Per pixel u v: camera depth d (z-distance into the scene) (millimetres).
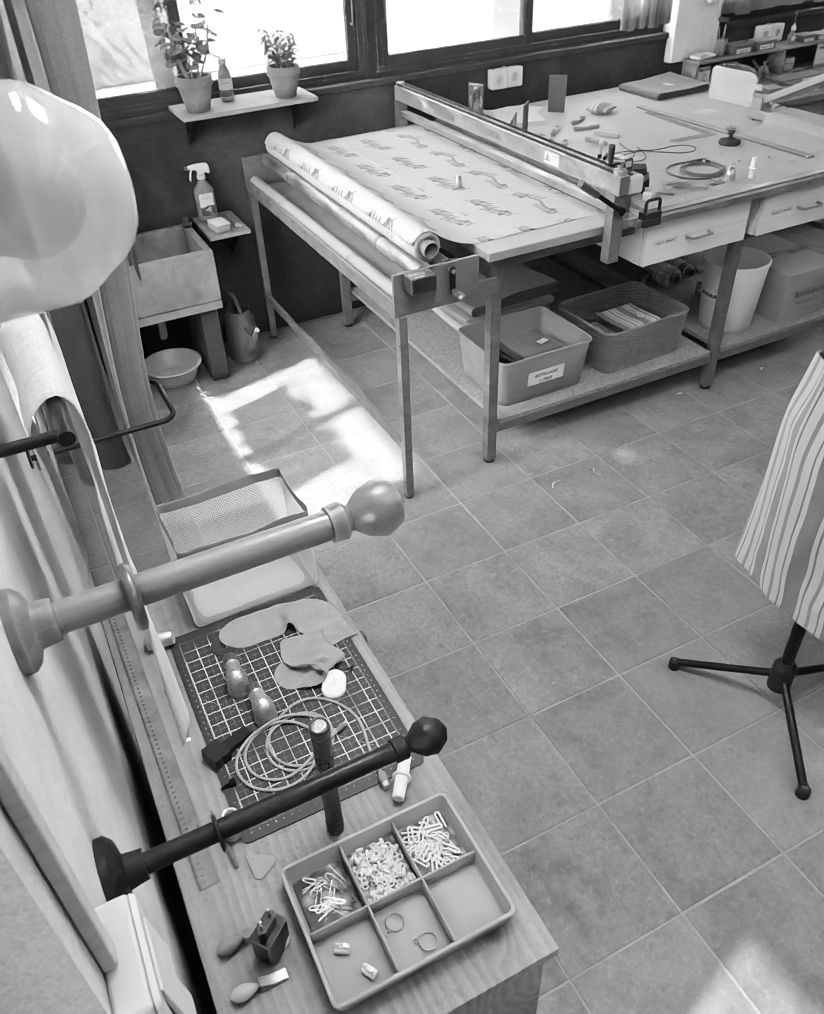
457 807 1243
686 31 4312
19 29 1316
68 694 903
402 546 2884
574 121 3773
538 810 2079
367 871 1161
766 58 4695
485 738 2253
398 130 3820
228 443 3440
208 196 3636
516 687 2383
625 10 4080
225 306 4058
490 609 2629
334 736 1344
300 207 3472
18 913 427
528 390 3209
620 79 4350
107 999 531
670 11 4217
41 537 1267
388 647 2525
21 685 615
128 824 1082
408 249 2651
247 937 1093
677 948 1808
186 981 1142
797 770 2083
